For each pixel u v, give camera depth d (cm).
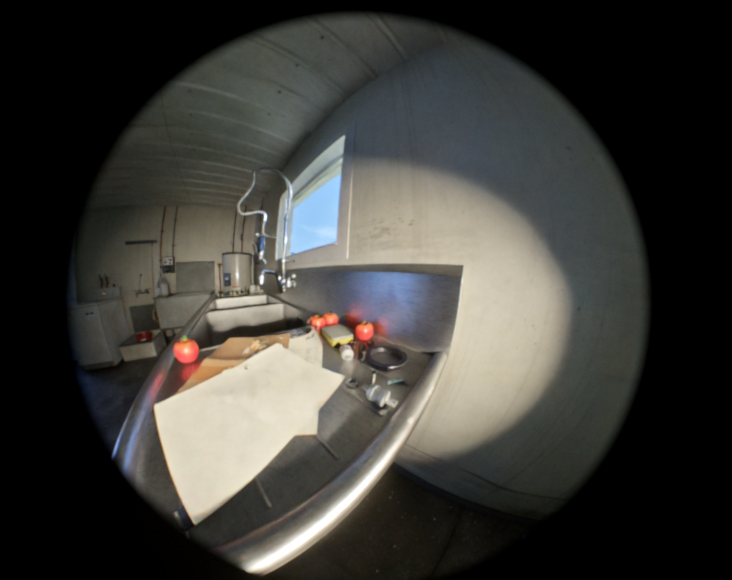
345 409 18.8
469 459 27.9
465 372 32.6
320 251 72.1
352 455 11.6
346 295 55.1
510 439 20.4
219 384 17.5
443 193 31.2
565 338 14.5
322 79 28.9
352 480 7.7
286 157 99.3
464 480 26.9
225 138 52.9
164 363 14.9
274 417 14.9
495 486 17.6
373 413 18.2
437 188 31.9
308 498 5.8
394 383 25.1
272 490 6.1
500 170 19.3
